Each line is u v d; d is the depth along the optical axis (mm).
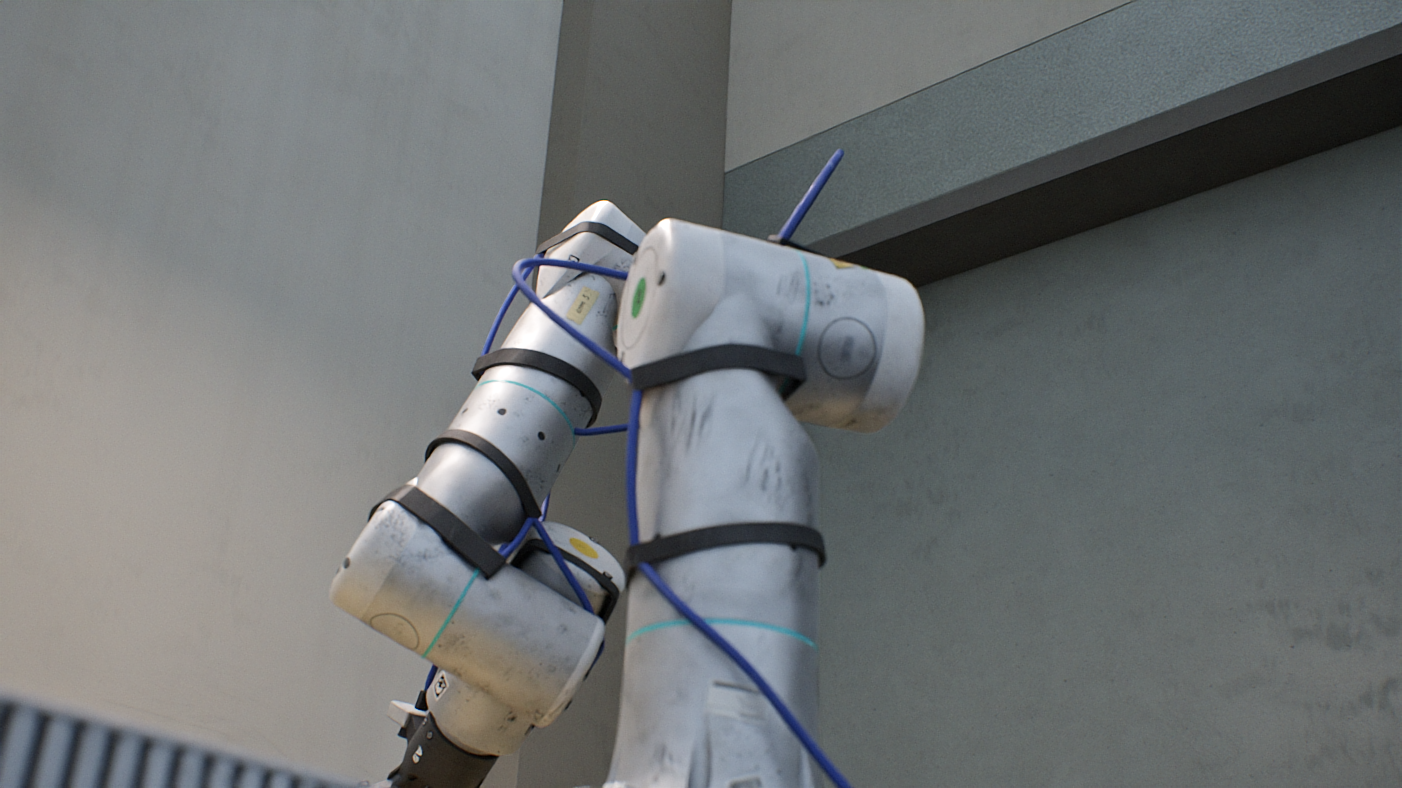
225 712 2299
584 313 1366
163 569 2278
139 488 2281
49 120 2321
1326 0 2755
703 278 1006
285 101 2718
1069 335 3089
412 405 2775
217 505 2383
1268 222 2897
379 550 1165
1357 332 2696
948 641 2991
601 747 2794
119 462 2265
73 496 2191
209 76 2594
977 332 3244
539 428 1282
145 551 2261
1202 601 2687
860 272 1070
